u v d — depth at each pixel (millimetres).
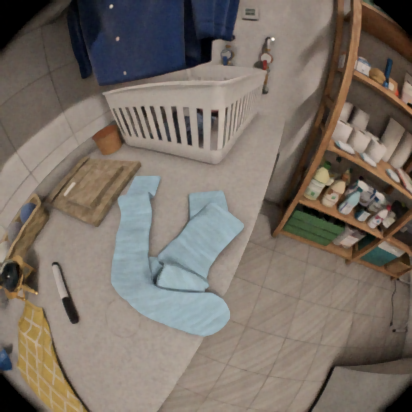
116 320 184
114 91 281
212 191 320
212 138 453
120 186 330
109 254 250
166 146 391
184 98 257
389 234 613
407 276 796
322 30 299
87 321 175
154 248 259
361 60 260
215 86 218
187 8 114
